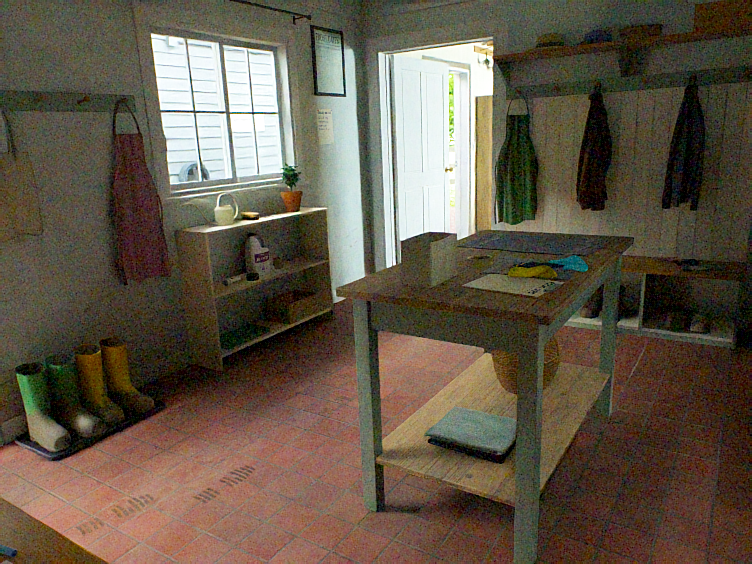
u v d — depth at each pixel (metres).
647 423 2.673
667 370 3.241
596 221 4.131
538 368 1.646
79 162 2.919
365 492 2.131
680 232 3.853
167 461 2.533
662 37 3.406
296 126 4.245
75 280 2.964
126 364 3.034
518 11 4.101
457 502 2.161
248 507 2.187
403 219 5.303
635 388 3.036
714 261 3.775
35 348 2.829
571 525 2.007
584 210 4.159
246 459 2.521
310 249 4.388
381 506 2.147
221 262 3.783
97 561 0.854
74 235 2.936
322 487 2.292
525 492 1.757
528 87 4.161
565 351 3.586
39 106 2.705
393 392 3.118
